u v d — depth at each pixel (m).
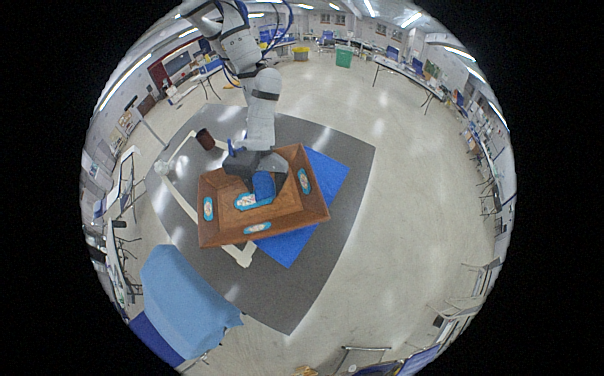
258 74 0.229
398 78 3.020
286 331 0.277
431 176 1.289
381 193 1.237
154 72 2.349
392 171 1.338
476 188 1.107
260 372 0.392
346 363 0.454
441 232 0.970
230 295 0.333
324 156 0.537
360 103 1.914
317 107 1.839
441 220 1.031
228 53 0.162
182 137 0.688
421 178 1.284
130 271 0.708
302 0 2.216
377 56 1.623
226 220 0.412
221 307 0.477
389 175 1.318
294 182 0.456
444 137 1.673
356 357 0.486
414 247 0.970
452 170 1.318
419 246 0.963
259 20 6.153
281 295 0.340
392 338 0.526
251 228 0.374
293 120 0.645
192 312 0.346
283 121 0.645
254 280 0.361
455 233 0.910
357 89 2.169
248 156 0.251
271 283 0.358
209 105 0.829
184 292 0.414
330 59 3.357
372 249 1.024
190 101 2.598
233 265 0.381
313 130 0.607
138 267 0.815
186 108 2.414
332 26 6.045
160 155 0.648
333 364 0.473
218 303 0.495
